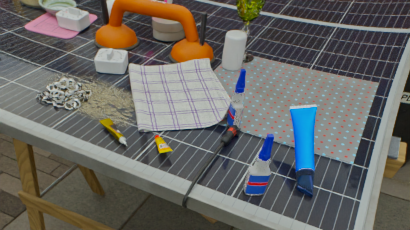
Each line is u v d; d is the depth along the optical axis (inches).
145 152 22.19
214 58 31.93
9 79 27.59
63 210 44.04
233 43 28.81
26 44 32.00
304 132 20.91
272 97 27.66
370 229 18.34
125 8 30.58
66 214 43.96
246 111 26.07
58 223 57.77
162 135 23.58
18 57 30.20
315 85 29.28
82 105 25.56
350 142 23.78
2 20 34.80
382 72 31.14
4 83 27.12
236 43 28.77
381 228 60.27
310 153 20.34
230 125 24.15
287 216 18.82
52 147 22.77
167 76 29.10
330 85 29.35
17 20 35.23
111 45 32.03
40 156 69.62
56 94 26.52
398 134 67.16
